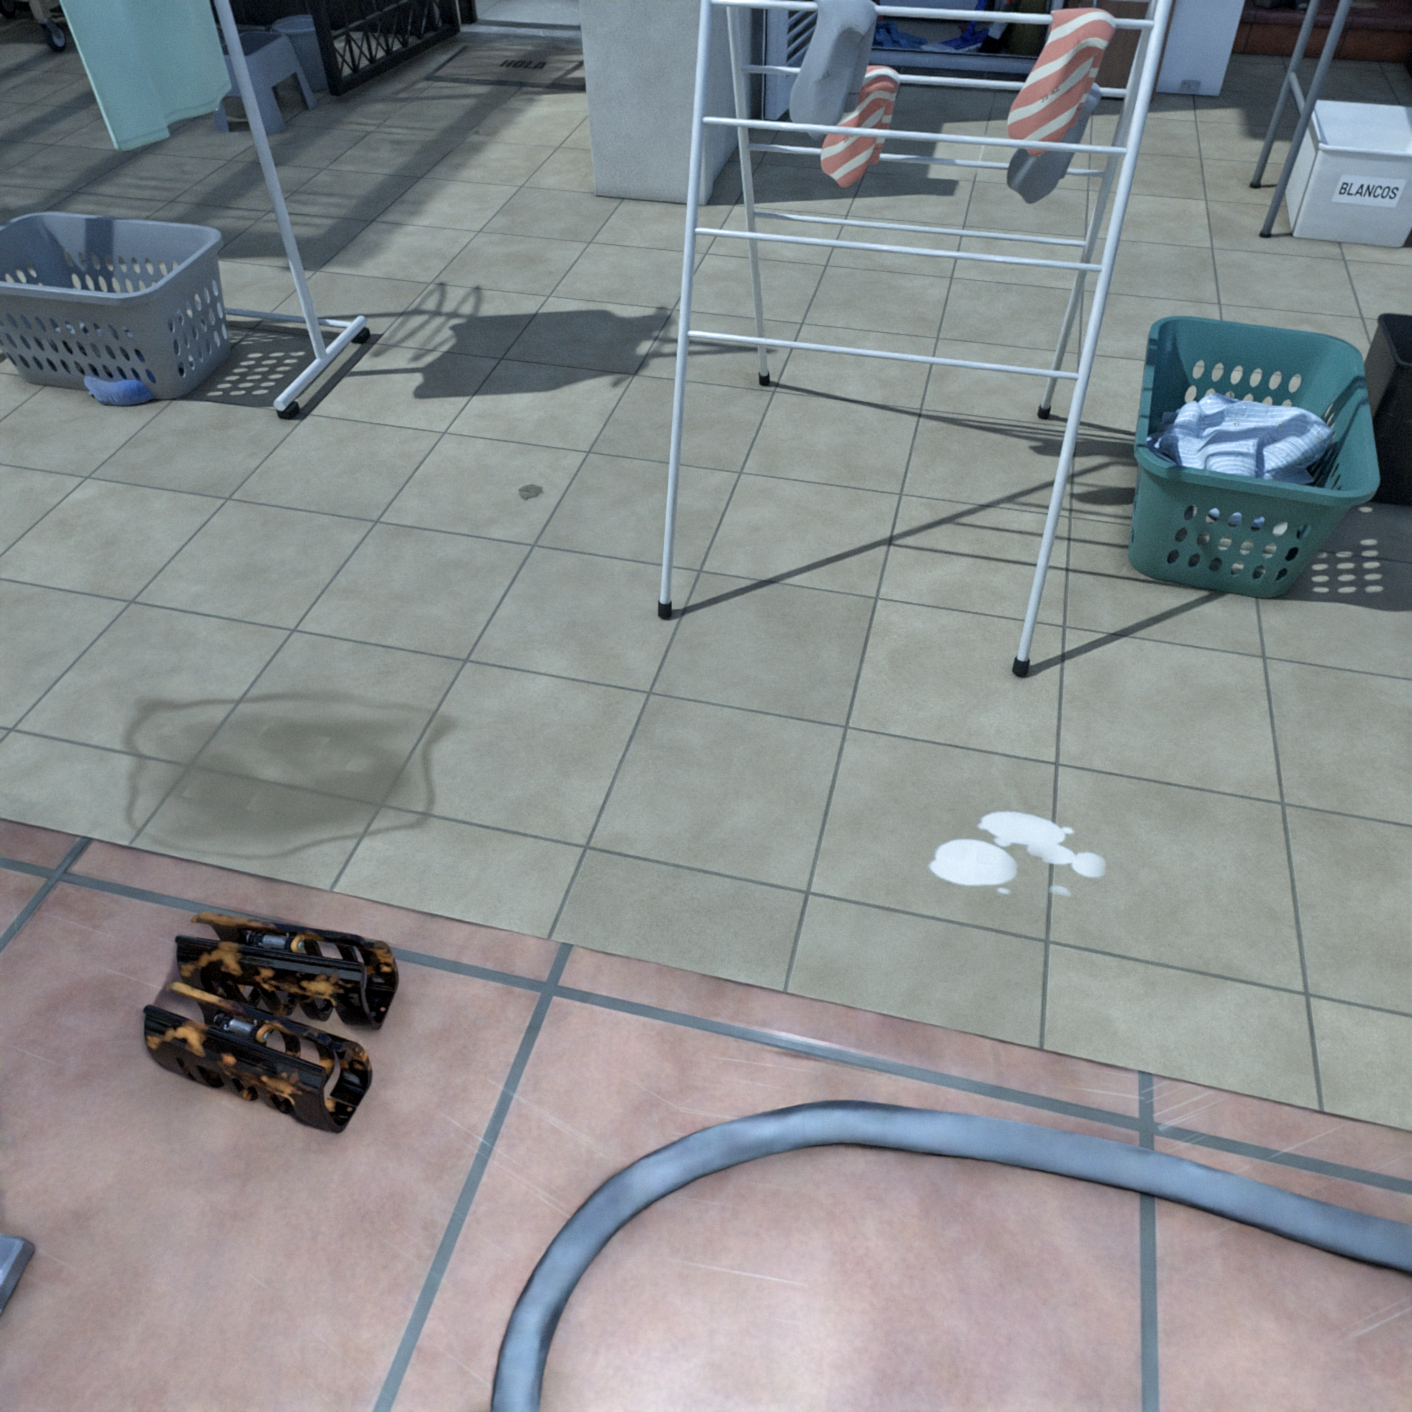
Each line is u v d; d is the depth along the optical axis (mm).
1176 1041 1411
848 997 1461
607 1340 390
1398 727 1778
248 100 2167
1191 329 2194
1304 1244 409
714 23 3075
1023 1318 393
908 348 2647
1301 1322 391
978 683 1862
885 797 1694
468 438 2405
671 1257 409
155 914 517
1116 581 2039
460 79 4049
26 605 2041
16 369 2644
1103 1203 420
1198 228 3085
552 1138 441
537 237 3112
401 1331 393
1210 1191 408
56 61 4295
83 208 3304
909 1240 412
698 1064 461
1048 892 1570
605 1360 386
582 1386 381
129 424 2466
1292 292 2813
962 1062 460
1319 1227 399
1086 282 2870
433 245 3087
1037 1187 425
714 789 1711
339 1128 438
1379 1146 433
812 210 3211
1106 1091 451
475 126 3730
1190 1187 410
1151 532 1969
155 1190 429
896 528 2160
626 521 2190
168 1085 459
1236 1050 1401
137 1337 393
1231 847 1619
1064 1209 419
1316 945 1504
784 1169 431
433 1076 460
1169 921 1534
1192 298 2800
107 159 3575
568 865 1616
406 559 2117
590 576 2073
